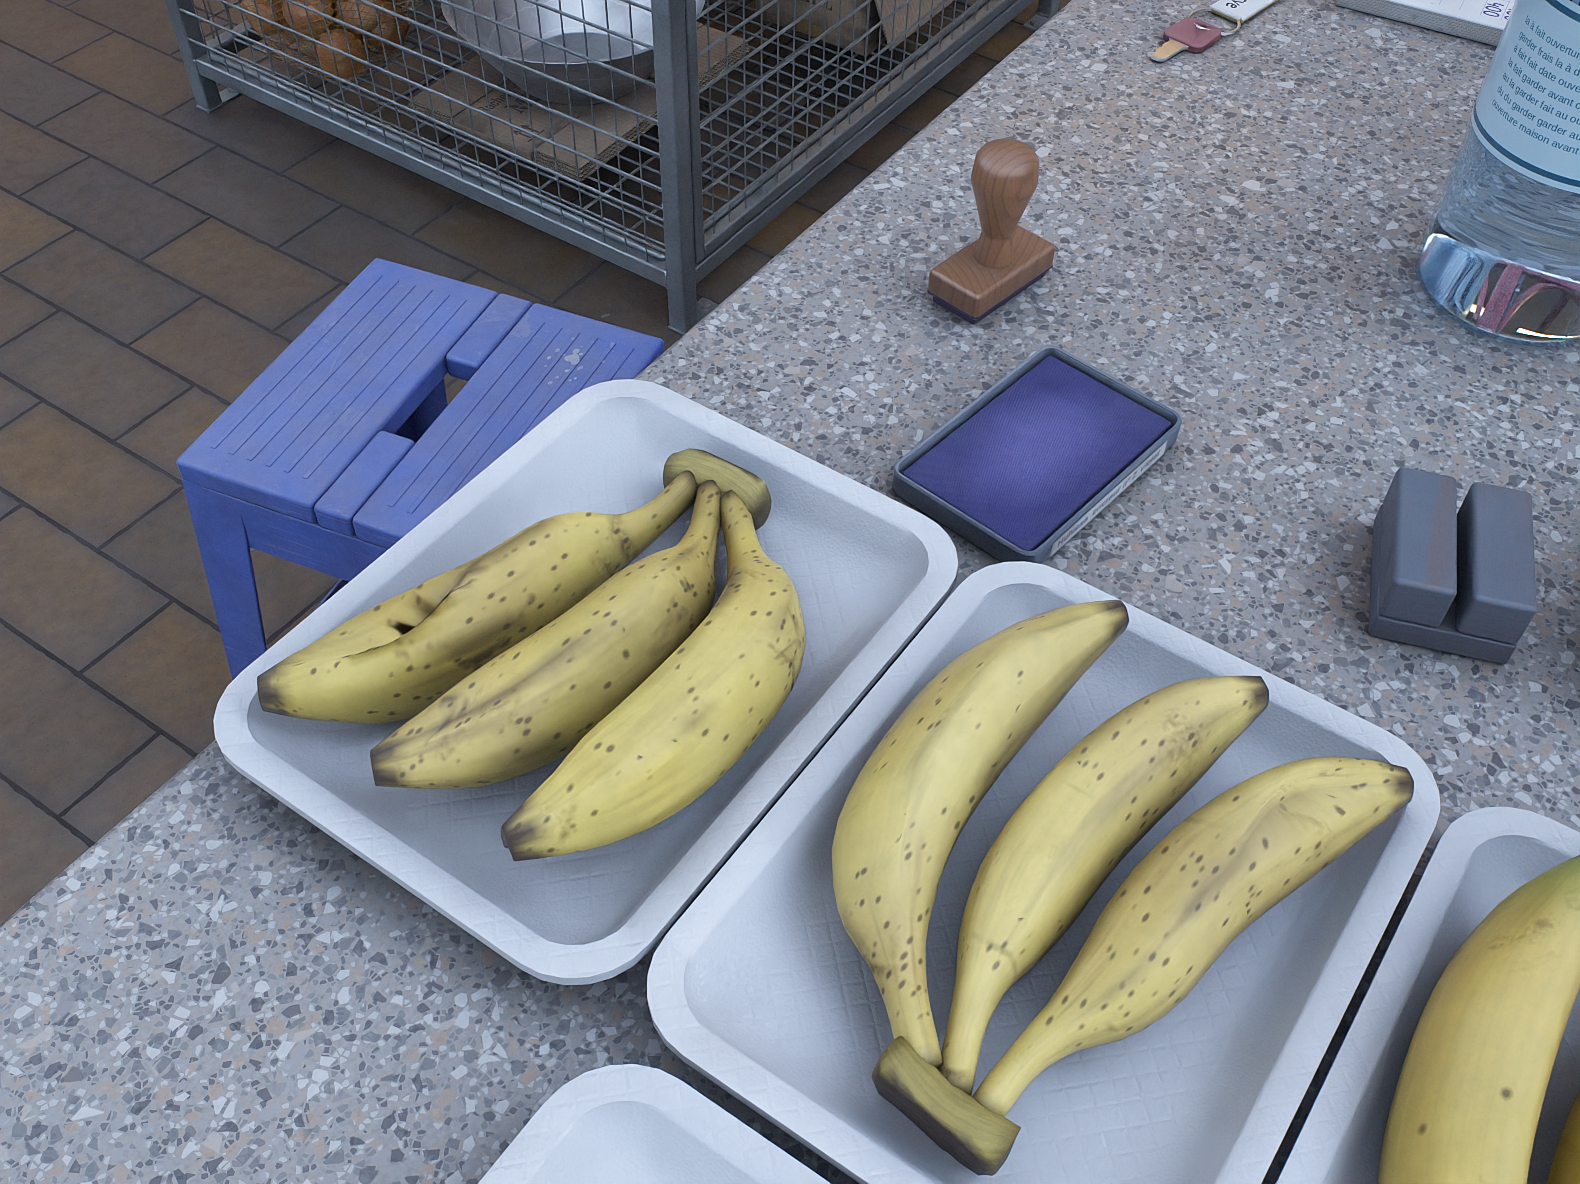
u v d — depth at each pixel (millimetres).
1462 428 567
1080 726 469
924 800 405
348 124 2060
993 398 563
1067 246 636
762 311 604
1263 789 409
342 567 1125
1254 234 644
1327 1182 364
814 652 486
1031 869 395
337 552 1112
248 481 1099
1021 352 591
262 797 451
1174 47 739
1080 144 687
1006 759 432
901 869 397
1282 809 405
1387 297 618
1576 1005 411
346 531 1089
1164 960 381
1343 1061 382
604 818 402
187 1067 396
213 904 427
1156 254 634
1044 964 416
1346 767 418
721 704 422
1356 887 419
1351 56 742
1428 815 431
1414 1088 368
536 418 1148
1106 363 588
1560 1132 387
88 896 428
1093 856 402
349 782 447
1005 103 708
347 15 2074
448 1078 395
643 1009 409
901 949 392
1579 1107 368
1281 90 720
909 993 386
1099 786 408
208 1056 398
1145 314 608
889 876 395
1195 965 388
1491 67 559
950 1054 377
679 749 412
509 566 457
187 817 446
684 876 413
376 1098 392
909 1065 371
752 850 419
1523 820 430
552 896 427
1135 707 424
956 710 418
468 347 1201
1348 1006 413
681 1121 369
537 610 462
